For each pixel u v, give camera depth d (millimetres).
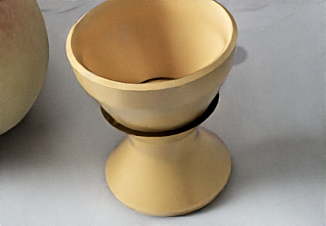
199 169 259
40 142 292
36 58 271
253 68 313
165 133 239
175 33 257
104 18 251
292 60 314
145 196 258
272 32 329
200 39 252
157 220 259
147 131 240
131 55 257
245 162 275
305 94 298
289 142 280
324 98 296
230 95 302
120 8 253
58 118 301
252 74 310
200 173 259
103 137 291
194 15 253
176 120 234
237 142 283
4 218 265
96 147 287
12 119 275
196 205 258
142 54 259
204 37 251
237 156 277
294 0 345
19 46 261
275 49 321
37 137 294
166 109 225
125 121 237
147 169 258
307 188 263
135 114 228
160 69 259
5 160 286
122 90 219
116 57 255
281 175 269
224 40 241
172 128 239
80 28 243
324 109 291
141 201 259
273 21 335
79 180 276
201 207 261
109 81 221
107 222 260
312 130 284
